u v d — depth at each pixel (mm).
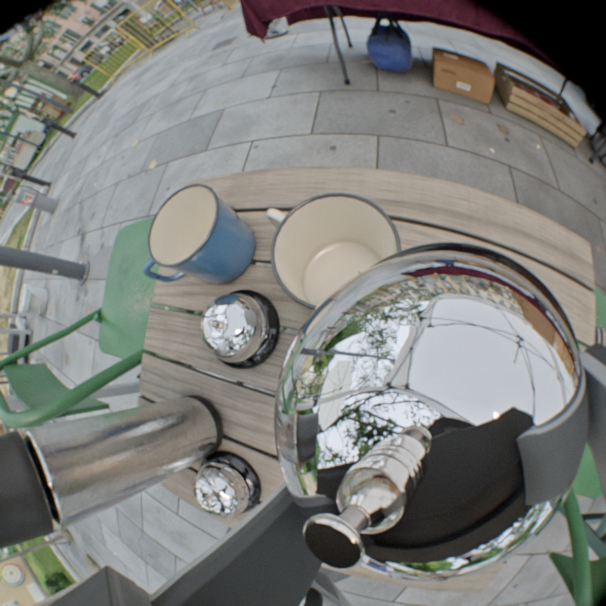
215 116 1008
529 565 383
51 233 1976
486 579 135
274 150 868
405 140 639
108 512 1461
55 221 1955
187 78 1157
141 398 329
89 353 1422
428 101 547
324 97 750
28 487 82
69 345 1573
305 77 774
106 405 329
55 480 99
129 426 170
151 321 317
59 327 1677
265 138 884
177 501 1116
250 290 247
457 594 537
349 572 211
